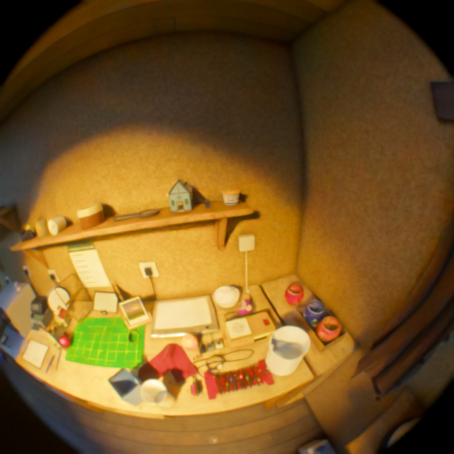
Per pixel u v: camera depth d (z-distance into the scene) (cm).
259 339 54.6
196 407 29.8
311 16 20.6
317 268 73.3
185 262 75.8
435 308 10.0
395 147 26.1
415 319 14.3
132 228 47.5
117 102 44.4
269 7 21.0
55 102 30.5
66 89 30.4
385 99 22.2
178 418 61.4
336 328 49.8
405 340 14.4
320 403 53.7
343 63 28.5
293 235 85.3
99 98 40.5
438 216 16.5
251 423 59.3
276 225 80.6
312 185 70.1
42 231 40.9
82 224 44.7
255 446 39.2
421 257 22.3
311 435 38.0
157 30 30.5
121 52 33.2
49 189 45.5
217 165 64.9
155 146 56.2
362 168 40.9
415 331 12.8
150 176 59.8
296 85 57.8
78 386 22.2
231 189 63.0
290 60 51.6
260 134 64.0
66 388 17.8
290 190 76.1
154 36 33.9
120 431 33.4
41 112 28.2
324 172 60.4
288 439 40.3
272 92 57.7
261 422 59.2
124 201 60.0
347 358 46.1
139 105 48.0
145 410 25.0
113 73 37.4
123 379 31.5
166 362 44.6
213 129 59.3
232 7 22.6
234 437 48.3
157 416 50.2
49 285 58.5
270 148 67.1
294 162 71.8
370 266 42.1
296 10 19.5
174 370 42.6
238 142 63.4
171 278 76.9
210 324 63.0
